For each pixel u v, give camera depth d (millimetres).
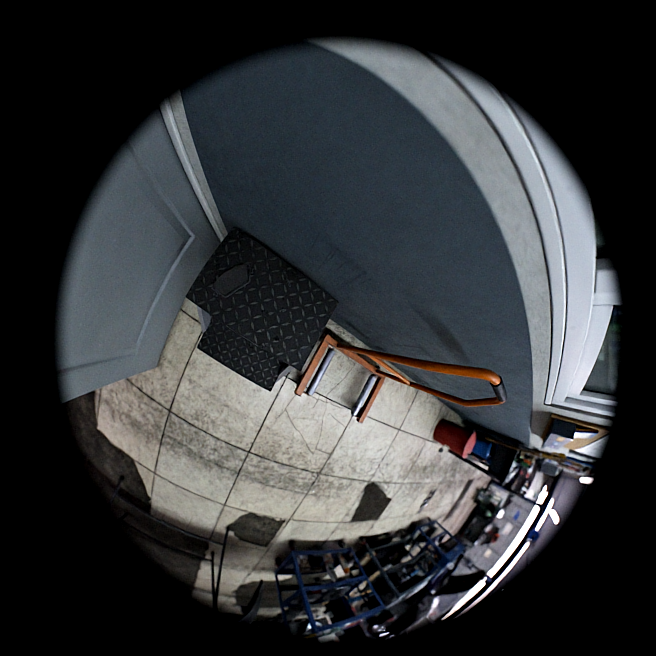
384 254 335
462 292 290
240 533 859
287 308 511
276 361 743
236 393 893
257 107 120
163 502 611
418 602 1246
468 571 2159
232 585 721
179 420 738
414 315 490
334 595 668
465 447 1271
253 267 461
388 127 116
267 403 970
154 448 643
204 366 812
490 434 1536
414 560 1164
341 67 60
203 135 170
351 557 1374
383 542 1535
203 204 451
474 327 353
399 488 1536
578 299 109
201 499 756
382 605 507
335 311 902
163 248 418
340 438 1185
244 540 867
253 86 85
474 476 2766
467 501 2980
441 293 335
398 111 93
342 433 1189
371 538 1449
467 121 69
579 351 150
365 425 1269
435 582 1464
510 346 308
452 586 1334
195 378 789
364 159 169
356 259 405
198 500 745
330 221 323
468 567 2195
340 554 1088
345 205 265
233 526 841
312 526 1123
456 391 961
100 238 147
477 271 226
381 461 1376
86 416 369
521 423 695
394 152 142
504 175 91
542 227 101
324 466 1143
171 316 674
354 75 67
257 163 233
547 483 2856
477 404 453
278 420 1000
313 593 599
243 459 904
